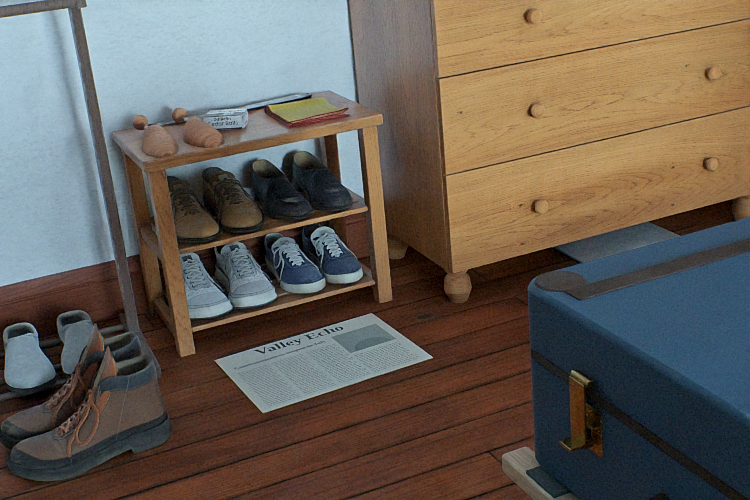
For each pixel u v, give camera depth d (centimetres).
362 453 208.0
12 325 256.8
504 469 111.8
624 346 89.6
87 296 271.9
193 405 231.3
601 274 102.9
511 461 110.4
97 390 210.0
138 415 213.3
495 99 249.1
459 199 253.0
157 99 266.5
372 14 266.0
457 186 251.7
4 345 251.7
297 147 285.3
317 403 227.3
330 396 229.5
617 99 263.1
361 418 220.1
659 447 87.7
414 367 238.2
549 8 248.0
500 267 285.5
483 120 249.4
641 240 287.6
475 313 261.0
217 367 246.6
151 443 215.6
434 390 228.1
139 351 224.5
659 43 263.4
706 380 82.8
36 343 244.9
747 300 95.0
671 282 99.8
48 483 207.9
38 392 243.0
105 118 262.6
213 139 240.8
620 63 260.4
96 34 256.1
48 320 269.6
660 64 265.3
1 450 221.0
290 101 272.5
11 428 217.3
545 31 249.3
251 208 256.0
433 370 236.5
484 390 226.2
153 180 237.9
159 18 261.0
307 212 256.7
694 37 267.2
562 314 97.1
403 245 295.3
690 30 266.3
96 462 210.8
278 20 273.2
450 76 243.3
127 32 258.8
